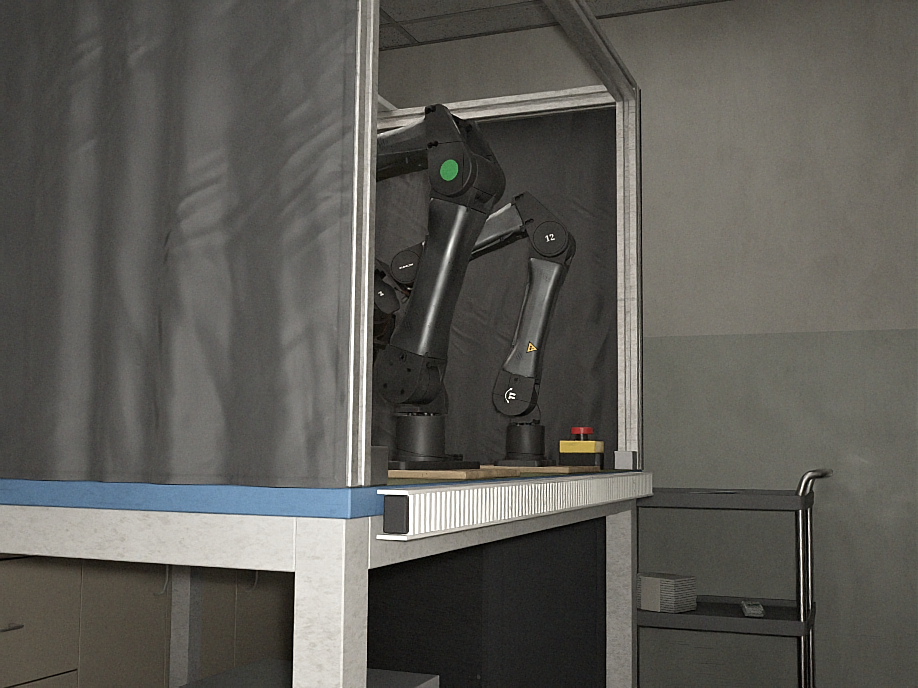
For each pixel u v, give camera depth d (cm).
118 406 96.2
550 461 170.5
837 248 320.1
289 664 201.2
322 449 87.7
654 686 328.1
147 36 99.4
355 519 91.3
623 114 206.0
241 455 91.5
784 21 332.7
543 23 361.6
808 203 324.7
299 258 90.1
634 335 200.9
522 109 214.0
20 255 102.8
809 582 307.6
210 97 95.5
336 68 91.4
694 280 335.7
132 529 97.5
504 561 231.2
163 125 98.6
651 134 345.6
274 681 186.2
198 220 94.3
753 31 336.1
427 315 128.2
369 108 94.1
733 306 330.3
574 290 212.5
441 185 126.7
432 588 240.2
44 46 104.1
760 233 329.3
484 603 226.6
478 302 219.0
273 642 295.3
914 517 304.8
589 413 208.0
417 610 244.1
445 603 236.1
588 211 212.1
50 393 98.3
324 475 87.5
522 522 134.8
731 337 329.6
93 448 98.3
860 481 311.3
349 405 89.1
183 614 230.6
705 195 337.0
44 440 98.1
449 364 220.4
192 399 92.9
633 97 204.0
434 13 354.2
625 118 206.6
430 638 239.5
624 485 173.0
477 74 371.5
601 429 208.0
